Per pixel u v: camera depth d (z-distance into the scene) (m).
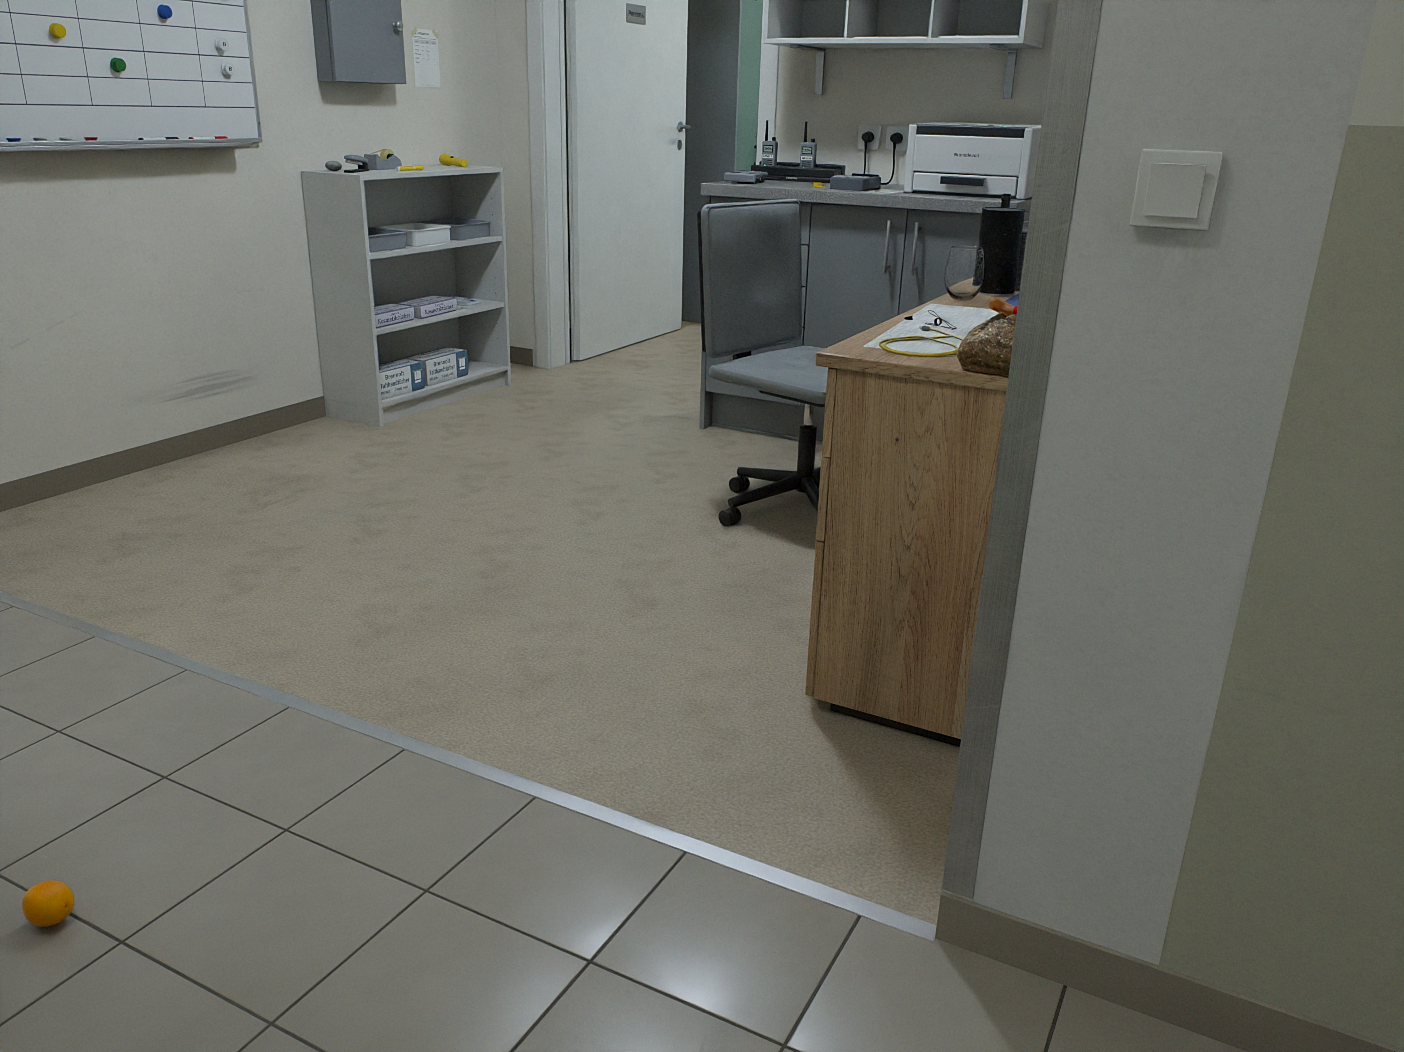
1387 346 1.138
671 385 4.820
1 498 3.176
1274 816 1.346
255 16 3.615
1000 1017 1.495
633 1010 1.491
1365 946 1.342
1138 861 1.451
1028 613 1.417
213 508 3.252
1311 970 1.384
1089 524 1.344
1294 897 1.365
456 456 3.784
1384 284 1.123
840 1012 1.497
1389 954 1.331
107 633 2.483
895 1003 1.514
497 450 3.861
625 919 1.658
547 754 2.070
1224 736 1.345
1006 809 1.521
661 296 5.765
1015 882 1.550
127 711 2.177
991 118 3.824
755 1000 1.513
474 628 2.556
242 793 1.931
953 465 1.937
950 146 3.503
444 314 4.320
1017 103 3.769
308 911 1.656
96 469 3.421
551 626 2.576
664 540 3.102
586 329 5.200
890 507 2.020
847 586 2.114
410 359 4.331
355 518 3.204
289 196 3.875
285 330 3.974
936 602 2.035
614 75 5.001
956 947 1.619
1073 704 1.426
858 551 2.080
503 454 3.819
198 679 2.302
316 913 1.652
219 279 3.687
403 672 2.352
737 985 1.538
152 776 1.972
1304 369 1.181
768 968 1.570
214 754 2.043
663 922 1.653
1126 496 1.312
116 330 3.396
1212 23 1.124
